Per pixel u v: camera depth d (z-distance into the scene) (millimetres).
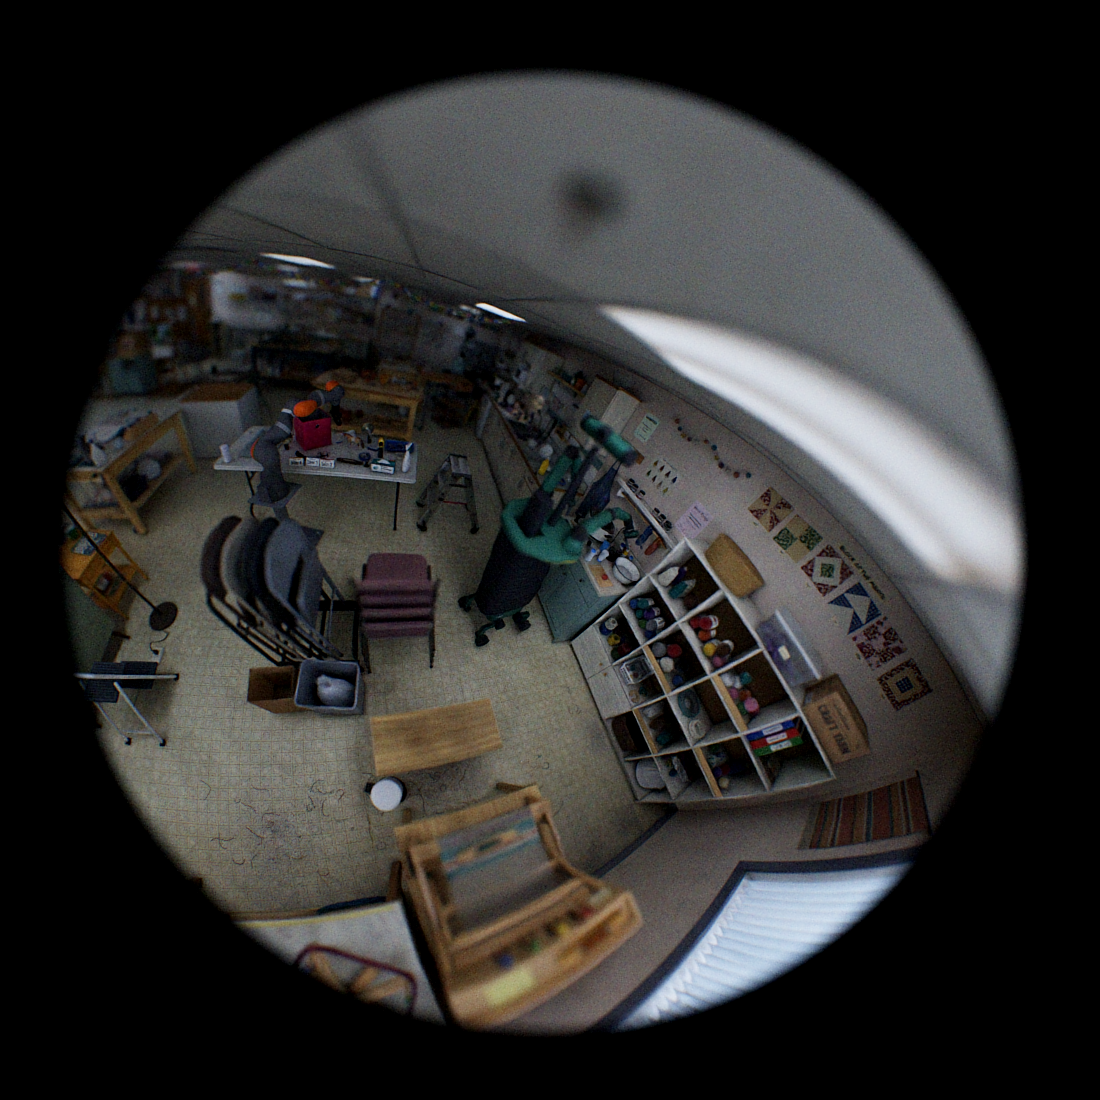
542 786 1510
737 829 955
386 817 1003
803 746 950
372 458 2050
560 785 1555
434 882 566
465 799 1272
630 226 187
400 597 1078
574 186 142
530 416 3940
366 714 1374
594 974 347
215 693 889
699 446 1742
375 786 957
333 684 1136
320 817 825
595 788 1615
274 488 1372
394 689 1578
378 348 5155
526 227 284
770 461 1296
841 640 911
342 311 4060
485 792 1351
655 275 284
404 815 938
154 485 1047
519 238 339
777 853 603
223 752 729
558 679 2211
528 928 405
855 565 882
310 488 2332
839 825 496
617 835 1372
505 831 701
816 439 439
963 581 166
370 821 946
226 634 1135
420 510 2899
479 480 3871
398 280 2062
